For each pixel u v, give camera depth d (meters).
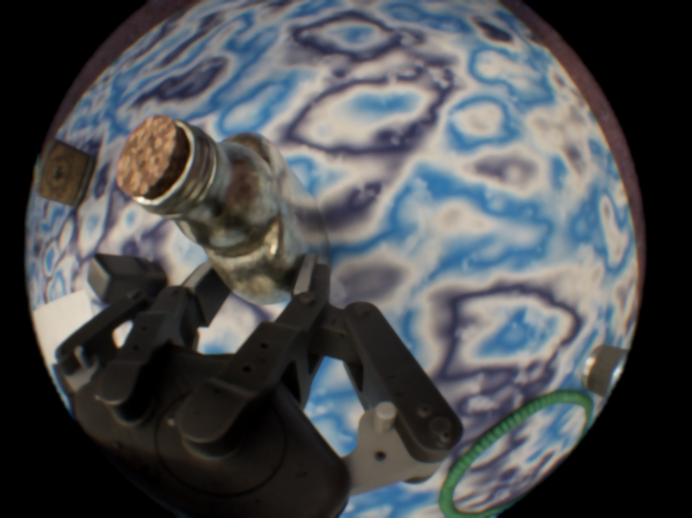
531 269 0.224
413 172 0.245
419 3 0.264
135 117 0.298
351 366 0.092
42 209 0.337
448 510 0.188
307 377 0.085
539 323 0.218
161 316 0.076
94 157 0.306
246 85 0.276
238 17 0.295
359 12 0.271
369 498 0.219
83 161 0.268
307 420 0.056
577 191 0.221
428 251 0.238
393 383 0.062
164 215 0.070
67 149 0.223
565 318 0.213
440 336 0.230
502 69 0.243
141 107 0.298
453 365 0.226
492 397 0.217
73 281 0.292
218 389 0.051
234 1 0.304
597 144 0.218
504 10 0.249
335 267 0.246
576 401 0.183
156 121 0.055
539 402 0.195
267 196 0.093
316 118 0.261
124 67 0.327
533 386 0.211
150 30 0.333
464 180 0.239
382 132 0.252
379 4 0.270
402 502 0.213
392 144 0.250
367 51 0.263
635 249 0.195
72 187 0.261
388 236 0.243
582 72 0.178
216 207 0.079
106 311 0.082
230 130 0.272
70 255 0.297
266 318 0.249
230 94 0.277
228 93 0.278
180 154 0.057
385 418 0.053
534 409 0.193
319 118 0.261
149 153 0.055
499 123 0.239
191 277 0.112
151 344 0.064
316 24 0.275
